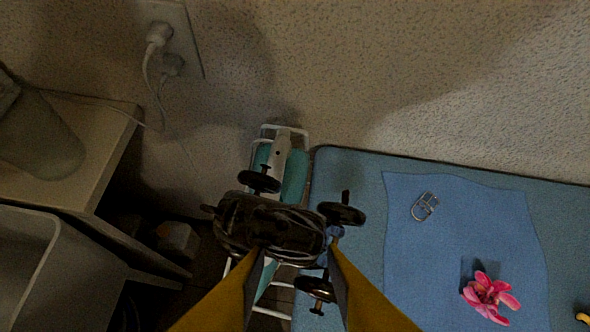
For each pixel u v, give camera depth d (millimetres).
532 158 603
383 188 593
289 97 553
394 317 85
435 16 376
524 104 480
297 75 502
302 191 560
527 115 501
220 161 825
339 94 527
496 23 371
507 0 344
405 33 404
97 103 622
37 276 460
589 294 514
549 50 390
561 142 546
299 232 144
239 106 599
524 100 473
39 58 557
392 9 377
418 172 616
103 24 465
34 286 456
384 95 512
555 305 502
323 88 520
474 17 369
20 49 542
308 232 147
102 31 478
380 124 582
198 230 1405
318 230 149
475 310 491
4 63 585
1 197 518
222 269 1327
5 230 671
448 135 580
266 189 275
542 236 563
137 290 1264
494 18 366
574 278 527
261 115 614
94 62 546
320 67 479
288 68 491
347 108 556
